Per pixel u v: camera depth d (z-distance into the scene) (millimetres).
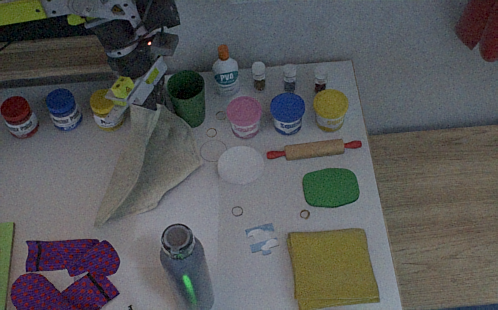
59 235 1216
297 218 1216
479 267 1427
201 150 1308
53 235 1217
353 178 1249
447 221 1491
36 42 1324
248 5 1308
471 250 1450
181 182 1267
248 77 1406
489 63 1500
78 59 1326
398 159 1588
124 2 995
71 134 1342
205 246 1192
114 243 1203
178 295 1048
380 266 1157
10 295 1153
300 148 1265
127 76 1123
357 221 1207
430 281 1414
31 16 990
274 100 1290
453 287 1405
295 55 1433
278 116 1268
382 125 1662
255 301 1131
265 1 1291
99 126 1326
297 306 1123
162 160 1296
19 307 1137
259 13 1327
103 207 1217
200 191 1255
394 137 1623
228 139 1320
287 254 1177
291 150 1264
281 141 1312
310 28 1371
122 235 1211
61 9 995
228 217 1223
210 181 1266
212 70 1453
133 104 1178
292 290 1139
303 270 1140
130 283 1158
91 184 1274
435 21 1381
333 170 1260
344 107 1274
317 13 1338
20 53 1342
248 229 1205
